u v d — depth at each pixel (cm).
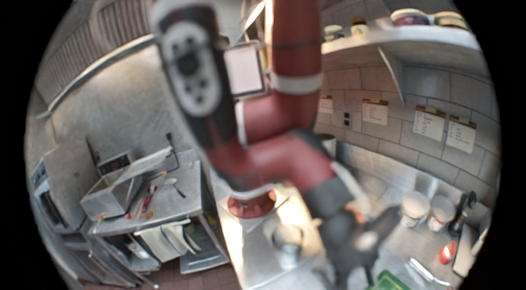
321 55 20.3
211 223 114.4
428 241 16.4
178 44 10.7
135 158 95.0
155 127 97.7
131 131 88.1
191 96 14.1
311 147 23.2
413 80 27.4
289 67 21.2
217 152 19.0
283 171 23.4
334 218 17.5
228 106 17.3
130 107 82.6
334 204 18.0
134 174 57.9
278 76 24.0
